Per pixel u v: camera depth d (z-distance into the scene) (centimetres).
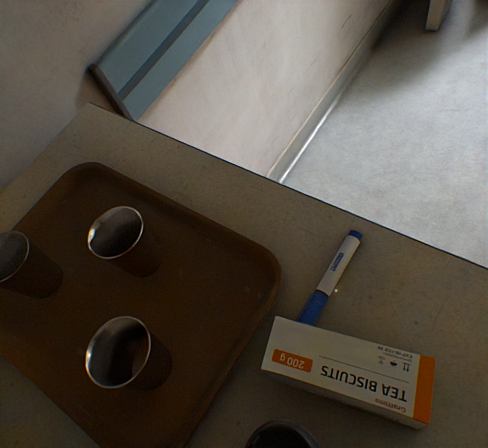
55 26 71.1
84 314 54.7
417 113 166.9
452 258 47.3
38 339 54.6
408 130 164.2
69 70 75.9
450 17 185.8
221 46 106.4
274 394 44.9
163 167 64.1
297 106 154.3
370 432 41.4
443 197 147.8
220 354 47.9
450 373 42.1
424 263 47.7
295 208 55.1
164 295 53.2
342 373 38.7
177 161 64.0
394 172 156.9
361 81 181.5
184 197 60.4
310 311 46.3
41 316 56.2
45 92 74.0
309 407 43.6
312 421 42.9
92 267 58.0
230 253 53.8
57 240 61.7
